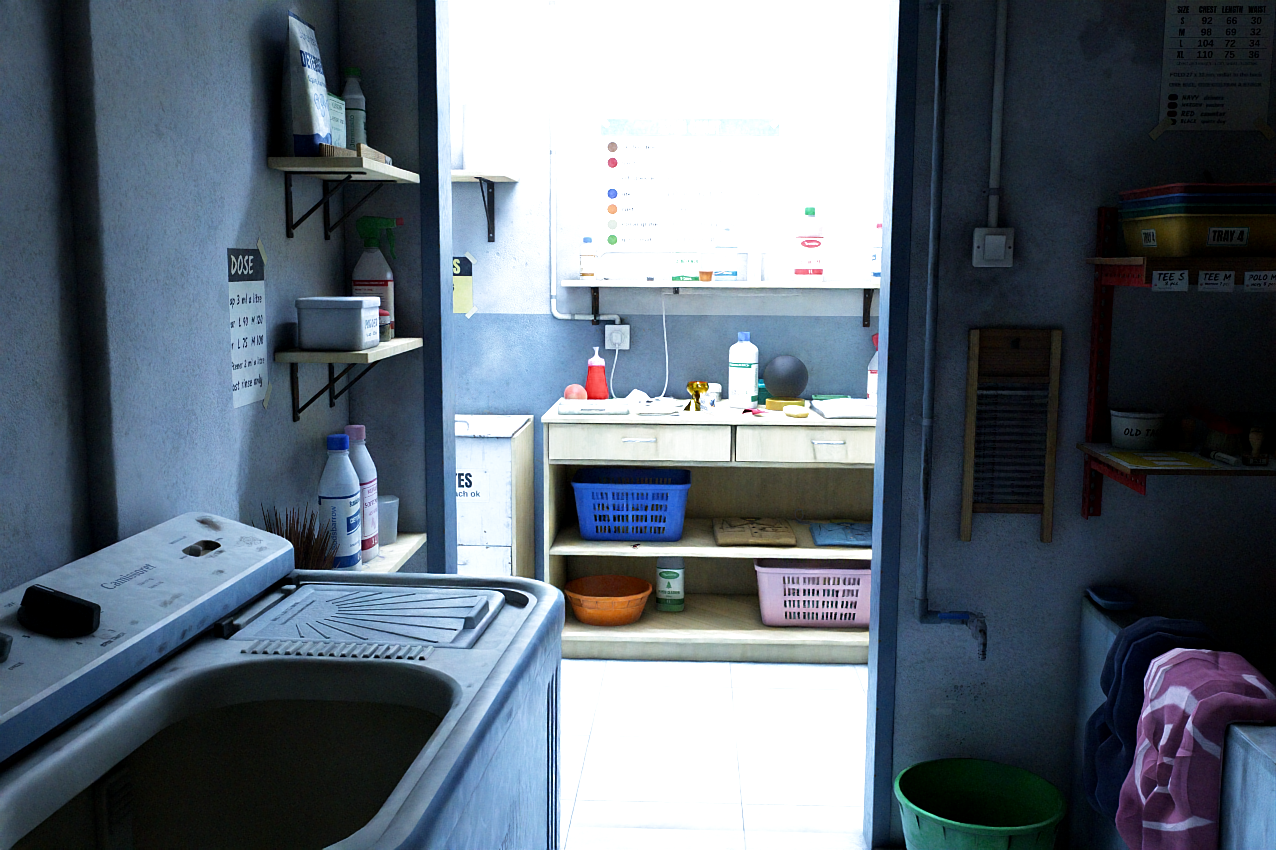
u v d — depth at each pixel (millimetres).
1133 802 2023
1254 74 2381
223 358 1789
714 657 3941
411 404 2542
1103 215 2394
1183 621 2149
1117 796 2158
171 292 1609
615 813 2851
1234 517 2503
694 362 4327
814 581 4262
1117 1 2375
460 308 4334
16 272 1295
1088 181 2424
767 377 4002
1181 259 2087
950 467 2513
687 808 2879
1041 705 2574
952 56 2402
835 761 3155
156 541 1452
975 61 2401
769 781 3031
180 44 1628
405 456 2557
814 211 4141
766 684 3726
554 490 4015
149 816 1296
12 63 1283
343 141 2288
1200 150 2407
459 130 4250
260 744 1324
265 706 1308
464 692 1182
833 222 4241
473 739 1048
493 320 4336
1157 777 1934
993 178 2410
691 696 3620
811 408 4052
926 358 2434
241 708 1317
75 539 1425
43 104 1344
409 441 2553
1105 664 2177
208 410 1736
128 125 1482
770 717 3457
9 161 1279
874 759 2601
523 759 1273
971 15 2390
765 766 3121
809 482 4359
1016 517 2522
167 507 1604
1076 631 2549
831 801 2921
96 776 1077
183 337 1648
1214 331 2454
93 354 1432
